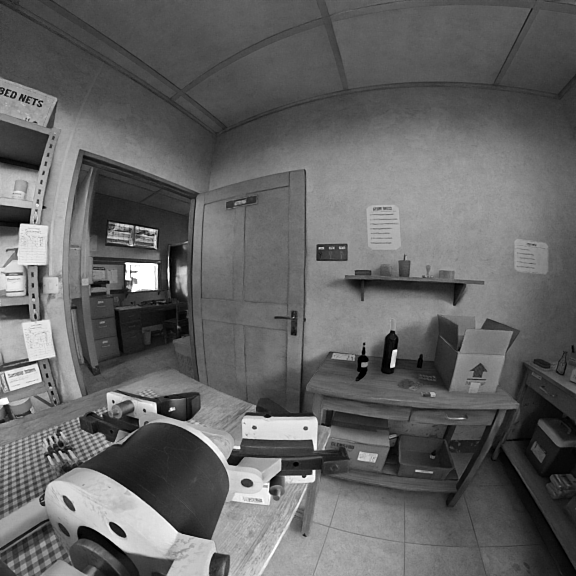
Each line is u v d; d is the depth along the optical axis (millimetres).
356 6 414
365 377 909
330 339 1310
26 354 498
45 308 609
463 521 446
